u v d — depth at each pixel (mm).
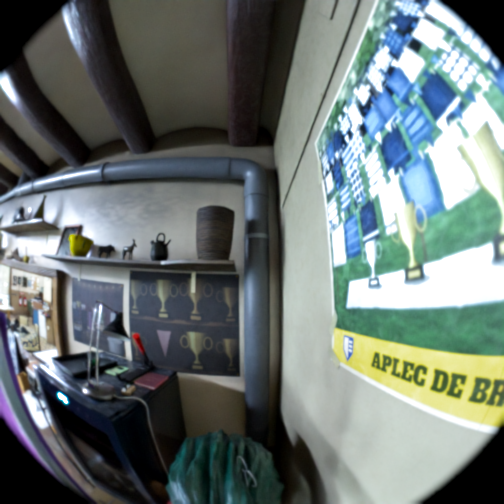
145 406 451
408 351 152
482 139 58
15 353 542
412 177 160
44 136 621
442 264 124
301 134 576
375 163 226
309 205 538
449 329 103
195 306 924
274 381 857
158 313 902
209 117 1086
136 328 871
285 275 842
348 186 313
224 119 1080
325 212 428
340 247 350
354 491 96
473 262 87
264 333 801
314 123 452
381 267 227
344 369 290
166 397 610
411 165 158
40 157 906
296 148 647
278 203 1027
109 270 929
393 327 188
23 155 674
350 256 313
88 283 898
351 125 274
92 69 403
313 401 397
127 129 866
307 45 386
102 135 1042
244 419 790
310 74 420
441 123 100
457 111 74
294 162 684
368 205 256
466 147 80
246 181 981
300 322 592
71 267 907
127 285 921
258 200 927
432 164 128
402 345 165
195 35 517
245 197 967
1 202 941
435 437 57
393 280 200
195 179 1078
